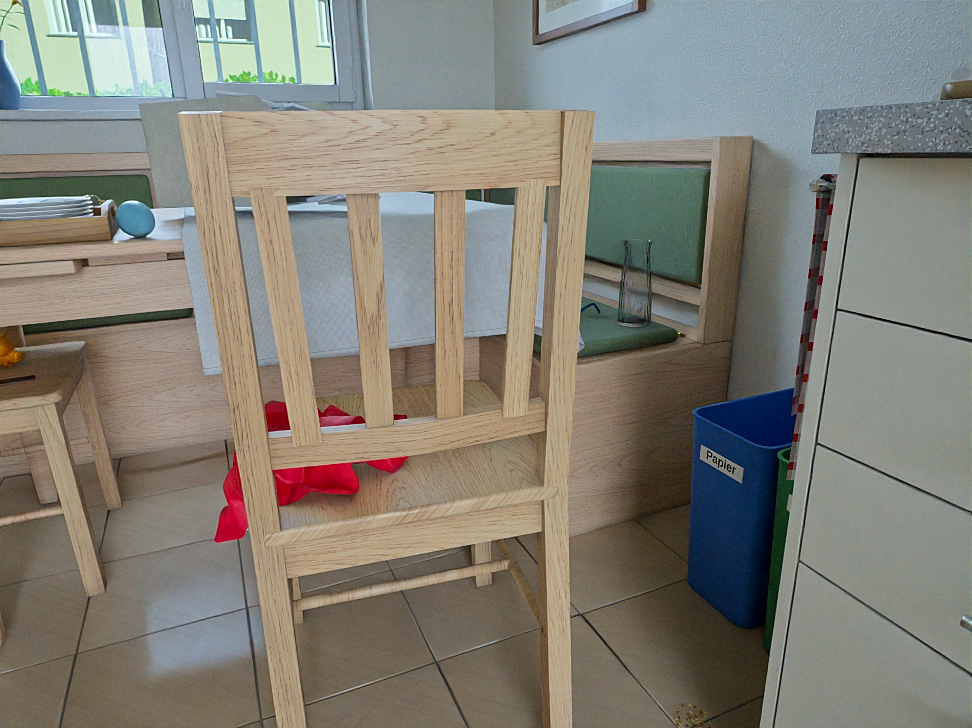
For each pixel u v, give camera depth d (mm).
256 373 692
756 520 1162
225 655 1210
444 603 1336
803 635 786
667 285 1724
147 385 1965
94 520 1672
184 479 1874
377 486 874
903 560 651
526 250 724
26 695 1129
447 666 1172
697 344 1556
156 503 1748
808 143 1324
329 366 2174
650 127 1765
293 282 665
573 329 782
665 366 1523
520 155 681
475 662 1180
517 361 779
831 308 686
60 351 1523
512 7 2373
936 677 637
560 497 876
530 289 745
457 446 796
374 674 1158
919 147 541
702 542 1299
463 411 802
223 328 663
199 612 1326
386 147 632
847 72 1225
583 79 2024
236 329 667
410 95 2479
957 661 615
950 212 564
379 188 642
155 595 1380
